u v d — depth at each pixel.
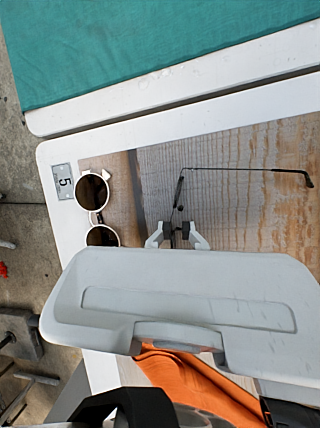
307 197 0.149
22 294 1.379
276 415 0.064
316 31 0.126
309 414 0.064
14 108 1.029
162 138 0.169
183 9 0.142
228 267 0.105
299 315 0.080
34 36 0.178
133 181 0.185
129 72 0.162
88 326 0.079
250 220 0.165
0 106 1.050
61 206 0.217
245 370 0.068
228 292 0.093
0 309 1.436
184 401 0.226
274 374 0.066
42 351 1.441
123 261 0.119
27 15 0.175
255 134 0.149
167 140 0.168
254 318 0.083
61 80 0.181
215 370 0.212
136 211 0.192
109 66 0.166
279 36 0.132
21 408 1.692
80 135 0.190
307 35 0.128
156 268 0.111
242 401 0.208
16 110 1.028
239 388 0.207
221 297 0.092
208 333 0.073
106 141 0.184
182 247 0.188
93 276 0.112
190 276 0.104
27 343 1.369
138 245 0.201
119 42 0.159
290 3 0.126
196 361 0.213
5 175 1.158
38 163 0.212
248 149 0.152
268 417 0.069
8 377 1.705
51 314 0.088
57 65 0.179
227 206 0.167
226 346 0.074
